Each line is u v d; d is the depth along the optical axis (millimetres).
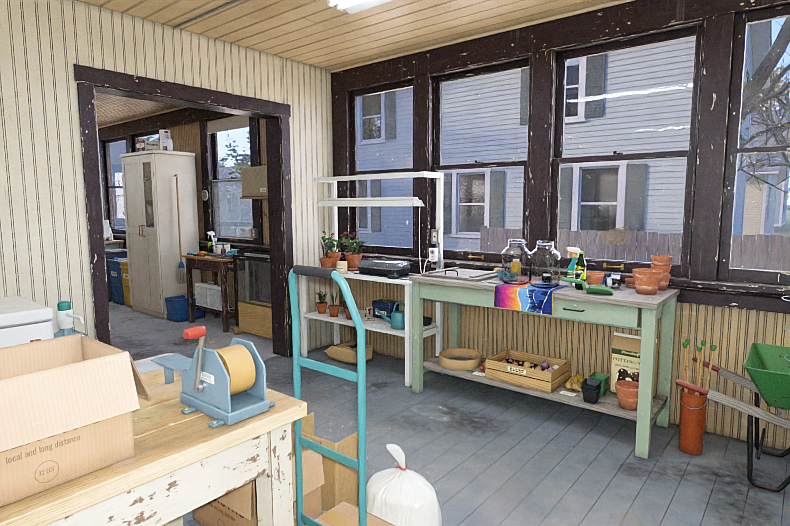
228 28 3623
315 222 4753
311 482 1902
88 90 3190
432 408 3429
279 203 4460
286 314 4551
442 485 2487
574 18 3331
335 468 2086
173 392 1449
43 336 2544
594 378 3101
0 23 2840
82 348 1196
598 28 3243
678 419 3157
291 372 4175
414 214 4309
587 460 2724
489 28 3640
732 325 2933
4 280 2934
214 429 1209
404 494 1914
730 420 2982
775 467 2645
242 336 5327
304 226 4652
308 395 3669
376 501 1938
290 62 4404
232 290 6154
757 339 2863
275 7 3241
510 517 2231
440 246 4035
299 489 1746
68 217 3166
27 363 1115
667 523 2185
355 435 2174
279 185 4438
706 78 2904
